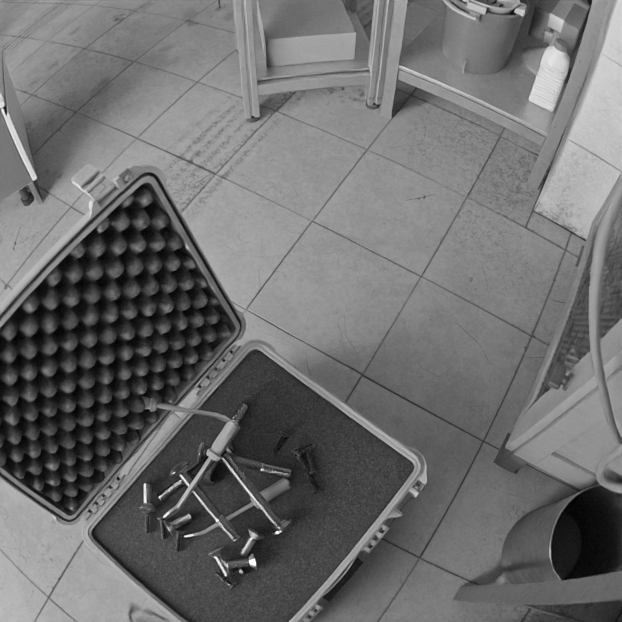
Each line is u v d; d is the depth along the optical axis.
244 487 0.888
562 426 0.822
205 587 0.850
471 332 1.248
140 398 0.917
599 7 0.854
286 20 1.398
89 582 0.965
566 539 1.011
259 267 1.318
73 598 0.939
